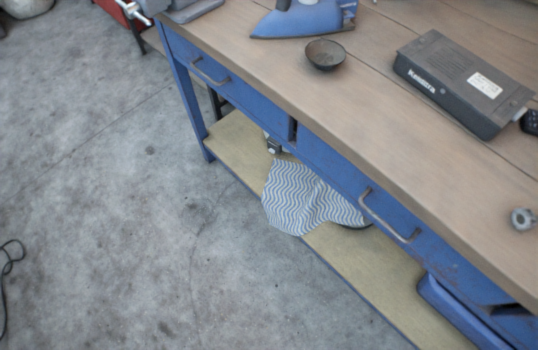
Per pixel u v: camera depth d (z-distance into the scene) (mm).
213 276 1169
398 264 970
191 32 592
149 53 1880
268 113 637
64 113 1664
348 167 530
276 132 667
